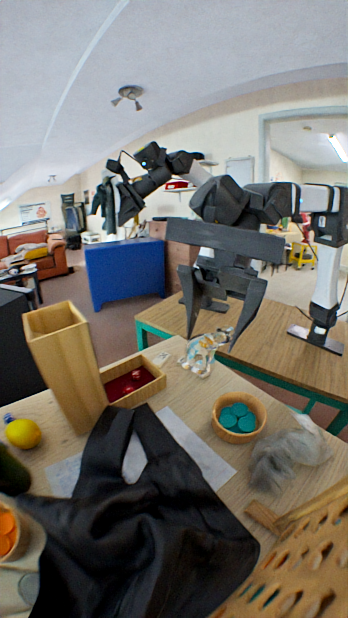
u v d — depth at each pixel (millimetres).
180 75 904
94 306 2229
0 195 2757
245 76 843
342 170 3165
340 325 668
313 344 574
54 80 838
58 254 3250
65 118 1369
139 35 511
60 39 471
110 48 586
